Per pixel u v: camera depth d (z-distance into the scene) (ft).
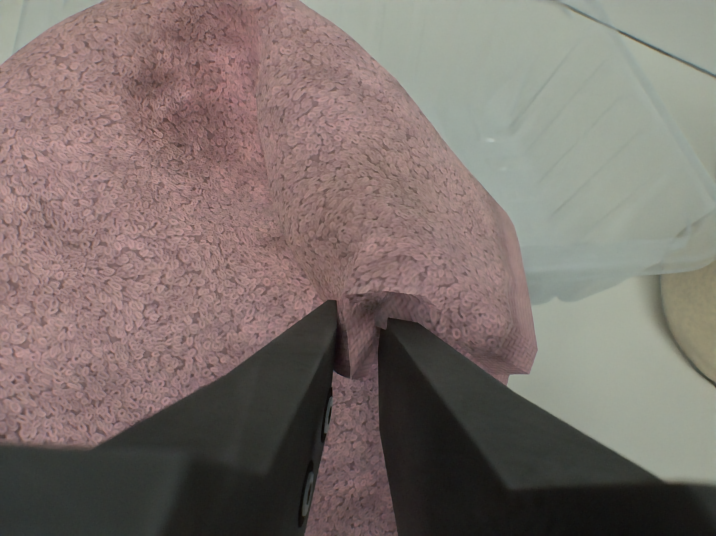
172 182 0.406
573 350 0.631
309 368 0.238
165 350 0.353
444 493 0.216
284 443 0.186
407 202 0.345
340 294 0.318
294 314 0.397
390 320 0.311
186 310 0.362
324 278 0.345
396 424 0.283
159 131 0.416
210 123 0.452
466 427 0.199
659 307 0.679
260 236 0.409
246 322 0.381
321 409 0.274
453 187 0.398
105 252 0.347
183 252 0.372
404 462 0.268
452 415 0.209
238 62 0.455
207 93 0.448
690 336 0.601
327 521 0.438
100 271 0.342
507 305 0.345
